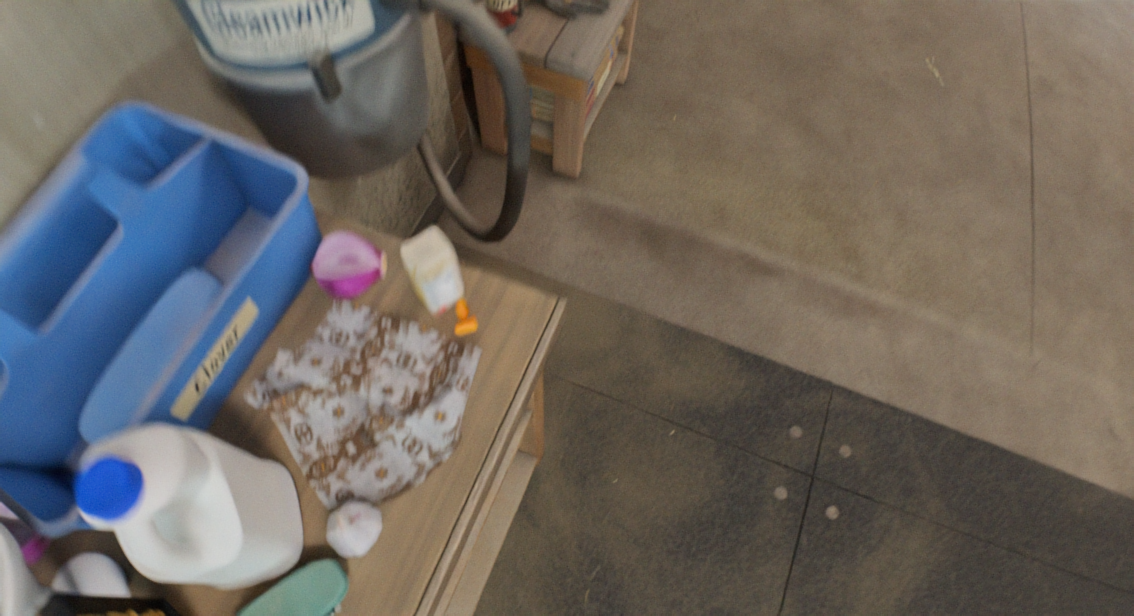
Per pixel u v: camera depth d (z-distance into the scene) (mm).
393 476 577
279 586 492
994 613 1343
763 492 1459
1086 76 2237
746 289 1706
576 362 1586
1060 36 2341
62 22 551
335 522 522
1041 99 2143
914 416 1557
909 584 1372
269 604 485
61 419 537
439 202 1725
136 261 565
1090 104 2160
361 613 525
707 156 1918
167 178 564
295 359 605
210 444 424
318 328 642
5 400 467
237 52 607
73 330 519
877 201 1872
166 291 569
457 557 576
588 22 1506
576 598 1341
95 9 584
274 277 592
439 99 1500
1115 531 1429
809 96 2058
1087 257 1825
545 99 1682
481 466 591
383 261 638
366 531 522
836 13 2272
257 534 455
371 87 703
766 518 1433
